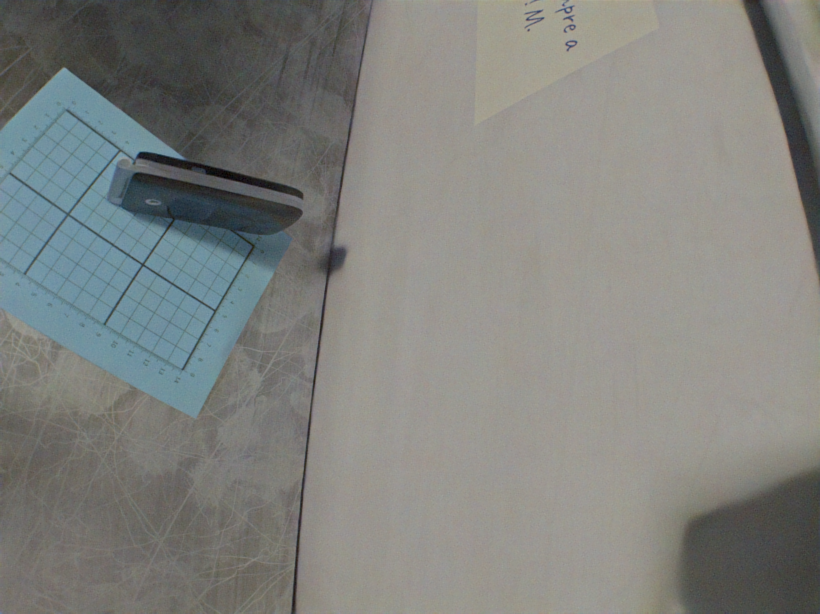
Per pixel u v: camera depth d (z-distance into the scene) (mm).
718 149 143
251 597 257
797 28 110
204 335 266
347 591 238
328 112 355
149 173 209
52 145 221
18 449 194
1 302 197
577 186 186
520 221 206
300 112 338
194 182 224
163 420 246
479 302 214
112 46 251
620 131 175
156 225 257
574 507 155
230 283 282
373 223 305
